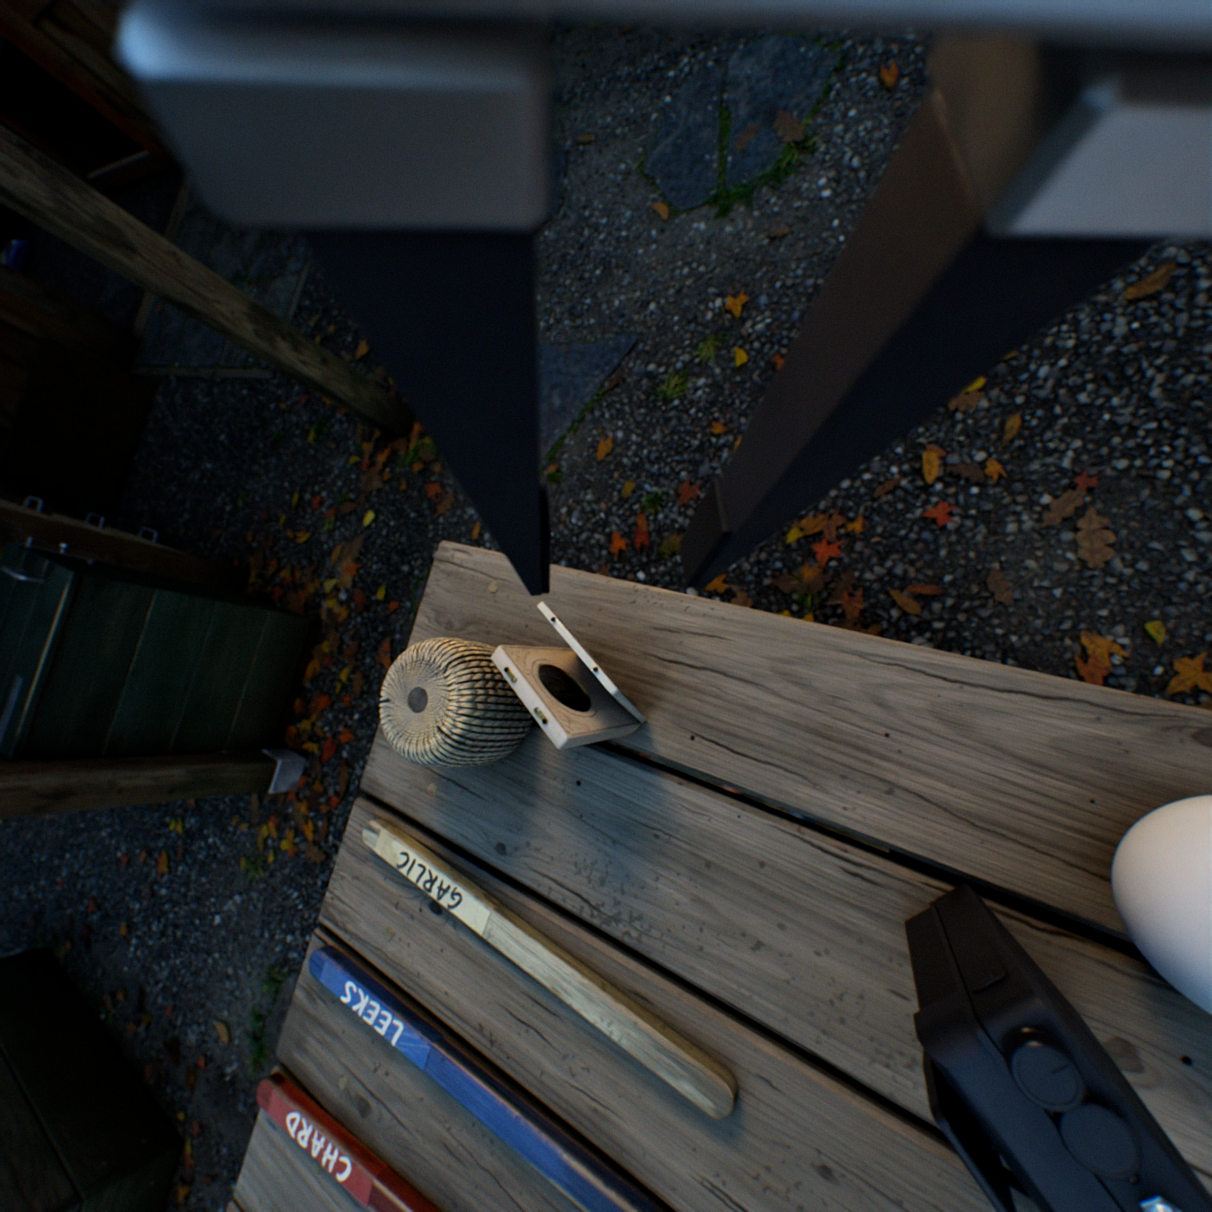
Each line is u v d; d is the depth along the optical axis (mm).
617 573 1269
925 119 54
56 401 2312
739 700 291
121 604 1245
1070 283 56
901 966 240
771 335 1200
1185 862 171
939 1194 221
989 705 242
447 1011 338
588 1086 292
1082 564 886
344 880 395
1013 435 959
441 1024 347
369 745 1528
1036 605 904
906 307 58
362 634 1624
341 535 1746
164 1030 1712
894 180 59
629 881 301
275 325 1287
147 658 1313
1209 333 866
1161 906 173
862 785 258
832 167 1202
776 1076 254
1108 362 918
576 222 1518
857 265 66
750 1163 253
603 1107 286
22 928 2229
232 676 1494
